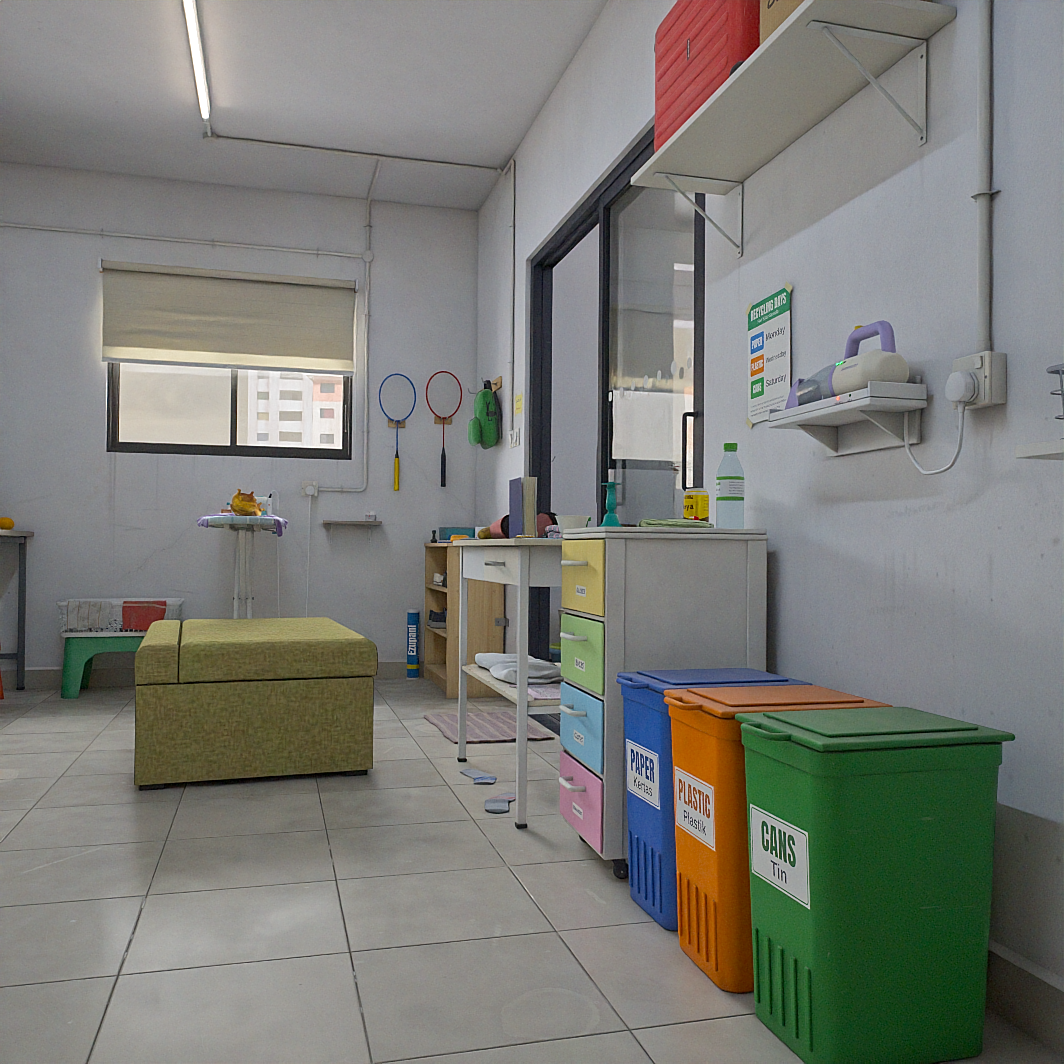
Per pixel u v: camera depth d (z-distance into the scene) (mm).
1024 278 1540
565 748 2458
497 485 5113
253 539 4809
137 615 4757
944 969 1408
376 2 3516
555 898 2067
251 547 4770
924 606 1765
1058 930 1458
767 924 1500
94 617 4704
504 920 1942
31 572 5029
